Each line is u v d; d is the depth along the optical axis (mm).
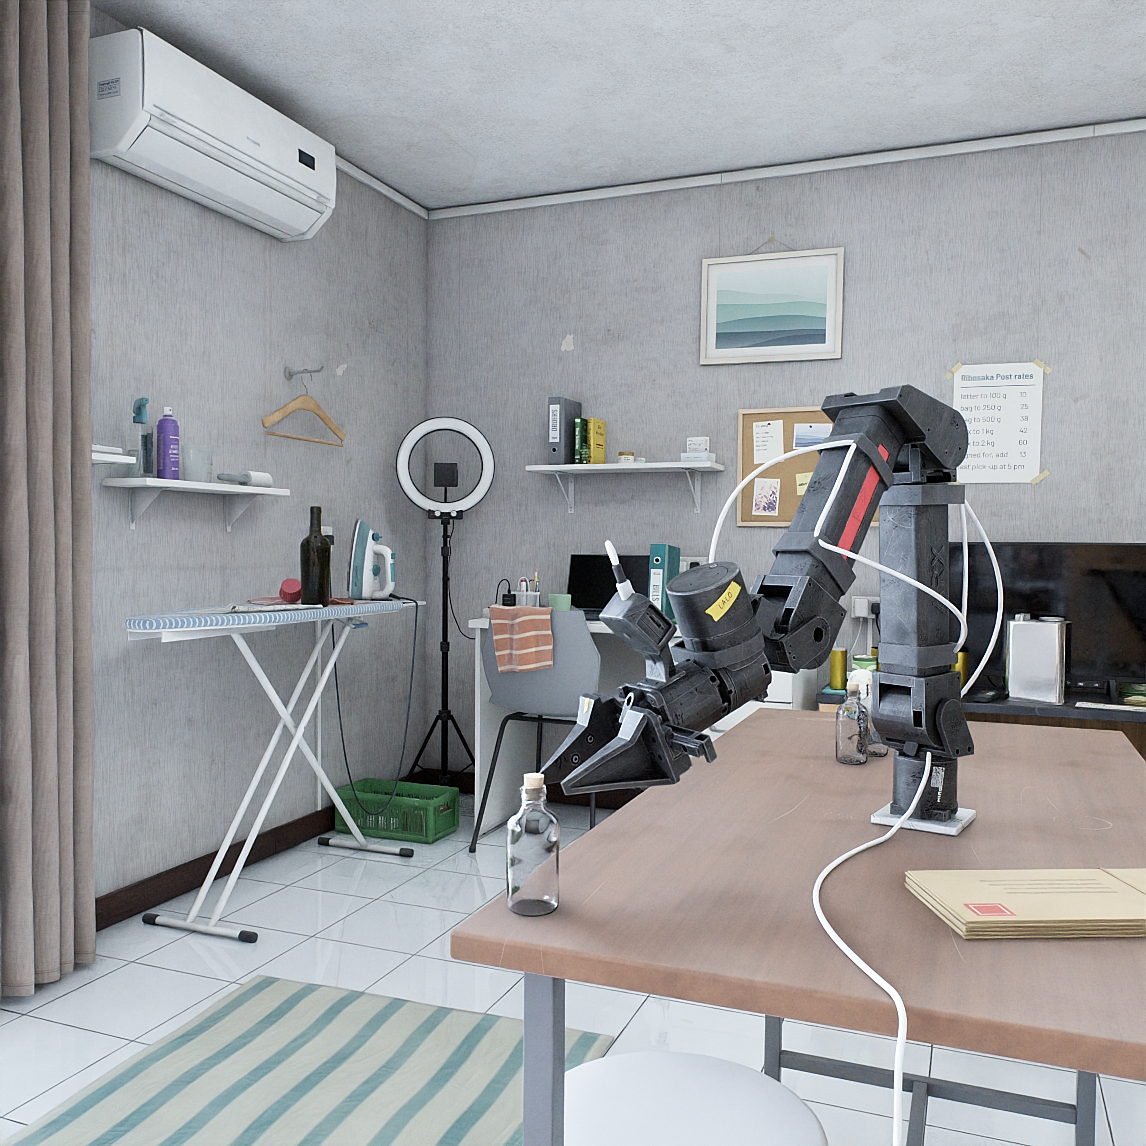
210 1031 2101
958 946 705
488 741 3579
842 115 3218
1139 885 795
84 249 2335
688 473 3637
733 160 3600
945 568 990
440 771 4191
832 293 3566
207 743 3033
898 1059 584
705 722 813
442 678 3878
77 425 2346
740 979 652
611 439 3894
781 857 904
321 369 3299
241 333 3137
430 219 4139
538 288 3988
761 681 837
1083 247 3284
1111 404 3267
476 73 2950
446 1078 1929
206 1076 1930
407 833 3471
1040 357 3339
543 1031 766
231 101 2786
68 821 2329
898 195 3488
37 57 2211
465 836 3540
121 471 2710
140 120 2517
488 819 3591
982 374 3399
